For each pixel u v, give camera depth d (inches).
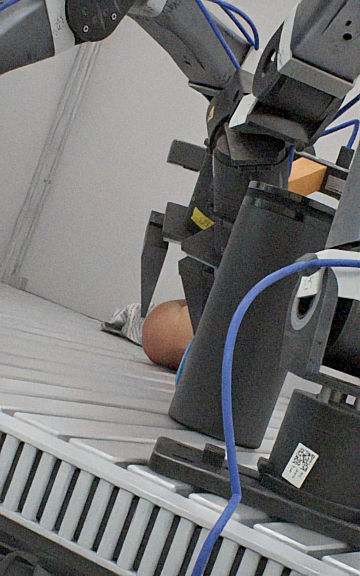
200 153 55.35
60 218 71.22
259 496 27.00
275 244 36.20
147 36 70.44
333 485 27.16
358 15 36.11
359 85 64.38
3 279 71.58
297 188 42.98
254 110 40.94
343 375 62.49
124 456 27.70
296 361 27.89
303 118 42.07
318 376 27.34
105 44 71.60
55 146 71.14
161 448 27.89
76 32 42.26
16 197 70.83
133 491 25.35
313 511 26.98
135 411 36.10
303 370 27.35
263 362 36.37
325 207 36.36
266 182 40.50
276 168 40.45
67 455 26.15
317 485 27.19
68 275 70.43
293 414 27.88
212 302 37.07
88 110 71.46
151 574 25.00
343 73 38.00
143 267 53.22
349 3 35.78
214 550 24.56
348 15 36.16
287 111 42.46
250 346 36.24
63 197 71.34
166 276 67.69
